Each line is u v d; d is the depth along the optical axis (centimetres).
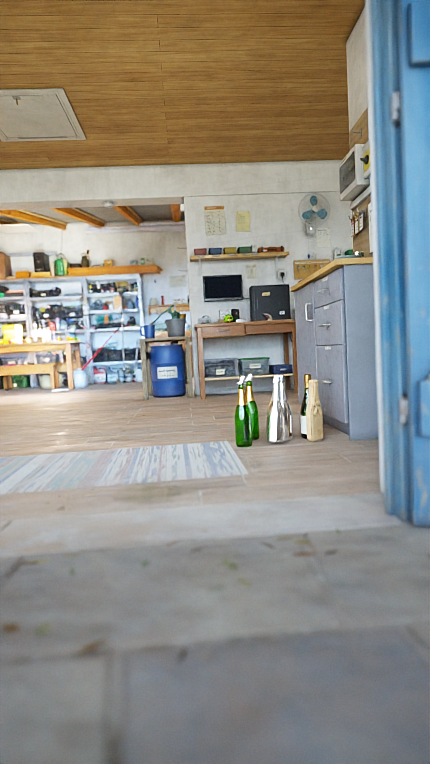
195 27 281.1
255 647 71.0
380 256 117.2
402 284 112.4
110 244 868.5
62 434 285.8
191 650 71.1
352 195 290.3
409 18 102.0
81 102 356.2
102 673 67.1
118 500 147.7
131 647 73.1
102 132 405.3
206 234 488.7
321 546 105.6
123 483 166.7
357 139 289.9
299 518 123.5
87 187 478.1
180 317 518.1
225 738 54.6
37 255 821.4
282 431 219.5
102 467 192.2
